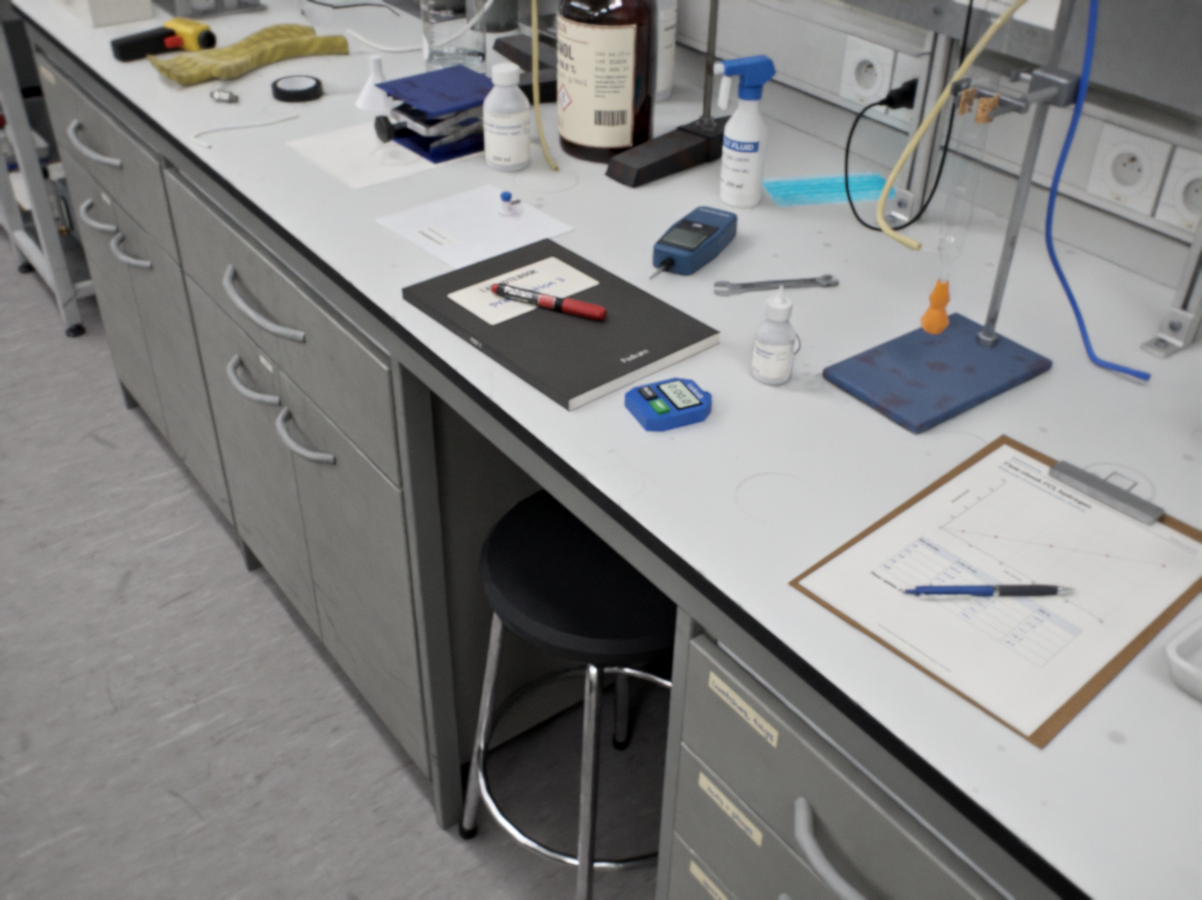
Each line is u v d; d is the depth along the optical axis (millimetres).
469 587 1678
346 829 1887
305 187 1591
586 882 1583
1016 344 1252
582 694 1978
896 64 1561
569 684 1942
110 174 2171
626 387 1199
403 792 1948
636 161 1613
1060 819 779
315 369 1613
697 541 1004
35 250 3238
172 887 1798
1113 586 960
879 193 1604
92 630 2240
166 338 2252
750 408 1171
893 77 1581
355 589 1811
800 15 1671
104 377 2961
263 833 1879
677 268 1395
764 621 926
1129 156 1353
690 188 1609
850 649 903
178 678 2144
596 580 1453
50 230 2950
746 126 1497
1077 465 1102
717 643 1047
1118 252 1433
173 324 2170
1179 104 1190
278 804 1924
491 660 1635
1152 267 1403
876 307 1344
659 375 1218
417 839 1874
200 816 1903
